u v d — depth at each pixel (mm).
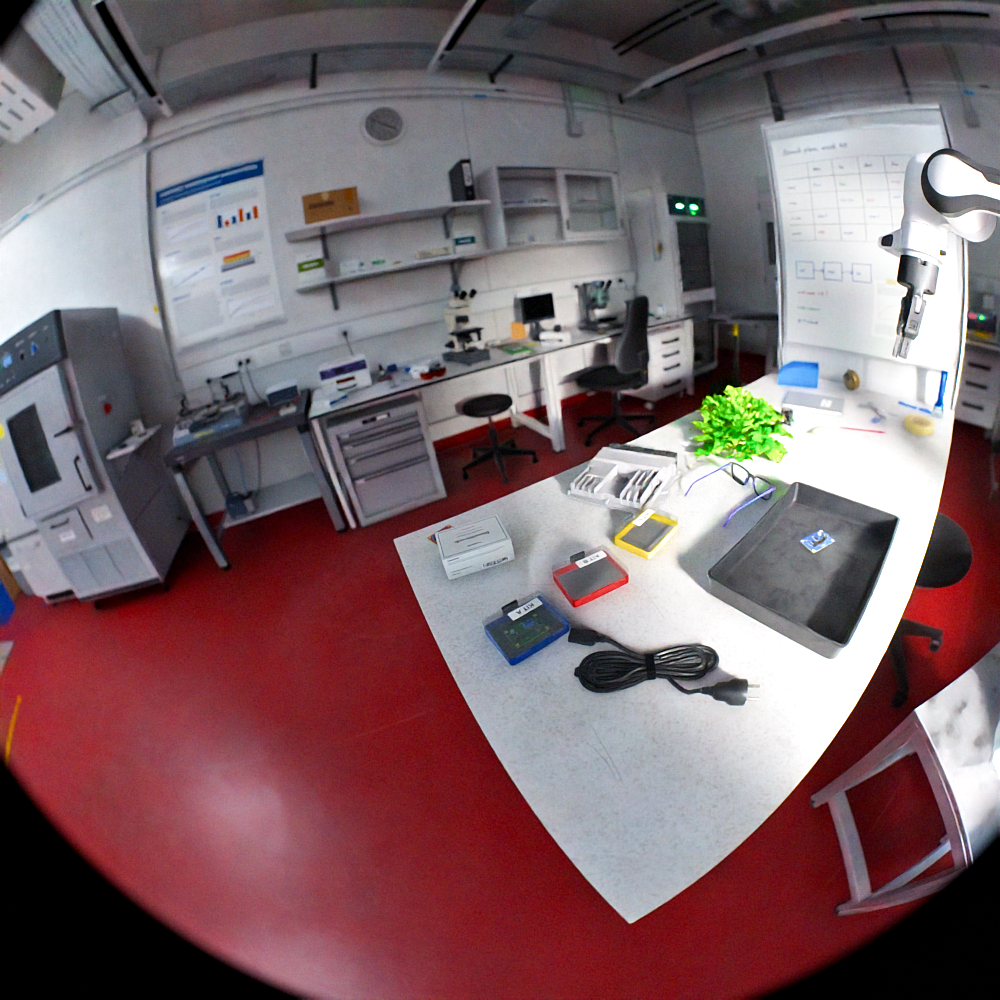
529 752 332
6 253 760
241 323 2106
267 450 2362
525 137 2779
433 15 2086
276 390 2050
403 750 853
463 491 2407
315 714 950
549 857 509
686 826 207
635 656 436
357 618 1432
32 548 873
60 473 971
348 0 1656
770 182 1212
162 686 870
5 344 643
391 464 2163
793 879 240
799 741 255
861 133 796
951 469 1443
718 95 3183
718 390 3027
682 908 283
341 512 2307
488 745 876
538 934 271
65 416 977
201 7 961
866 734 549
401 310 2590
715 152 3576
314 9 1613
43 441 1091
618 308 3631
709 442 989
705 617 481
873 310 1017
